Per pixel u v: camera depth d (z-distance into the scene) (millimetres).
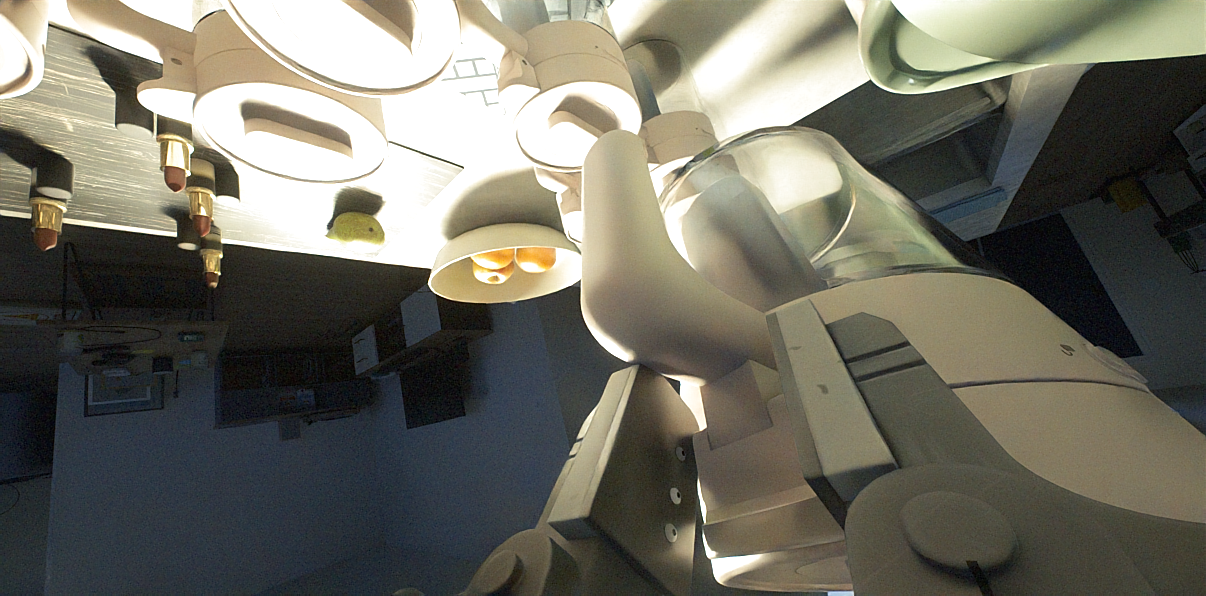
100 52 277
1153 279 4211
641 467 56
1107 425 53
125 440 3204
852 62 437
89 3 171
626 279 65
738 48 387
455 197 540
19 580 4218
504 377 2892
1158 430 53
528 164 500
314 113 210
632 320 65
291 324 3286
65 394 3068
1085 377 59
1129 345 4312
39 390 3685
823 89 472
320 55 180
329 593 3069
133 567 3022
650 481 56
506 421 2870
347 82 196
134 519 3102
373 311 3374
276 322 3170
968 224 1236
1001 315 69
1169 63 2051
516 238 564
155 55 192
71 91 299
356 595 2912
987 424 55
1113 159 3319
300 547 3743
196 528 3317
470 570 2951
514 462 2803
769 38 382
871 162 763
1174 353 4123
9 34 150
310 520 3861
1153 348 4199
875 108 755
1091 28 69
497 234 565
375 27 165
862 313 54
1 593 4122
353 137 232
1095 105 2336
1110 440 51
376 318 3575
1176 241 3926
